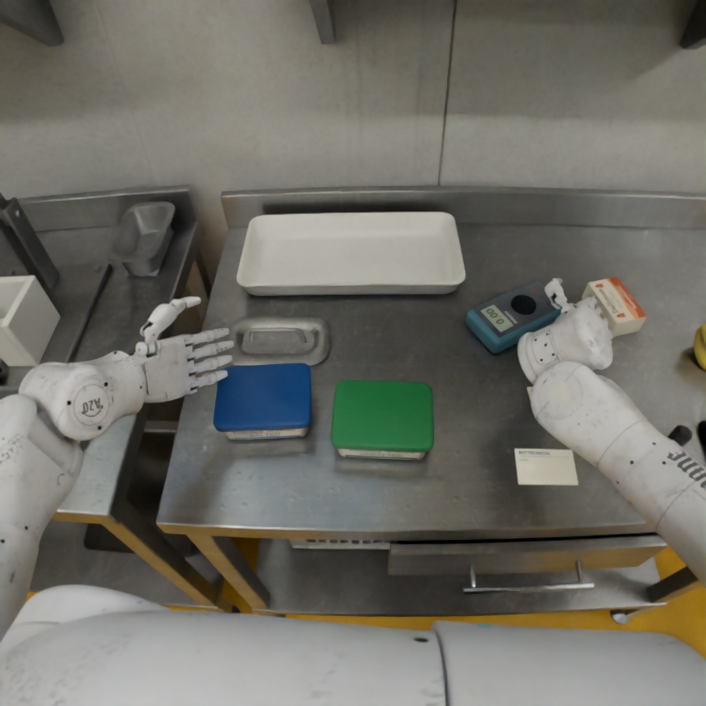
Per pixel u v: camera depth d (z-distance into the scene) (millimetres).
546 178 1018
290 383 746
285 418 710
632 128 914
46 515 451
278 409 719
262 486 706
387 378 809
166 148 995
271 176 1046
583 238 998
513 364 813
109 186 1067
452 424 752
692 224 997
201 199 1094
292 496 695
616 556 692
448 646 112
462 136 957
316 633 122
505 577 1199
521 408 762
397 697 99
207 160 1017
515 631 122
